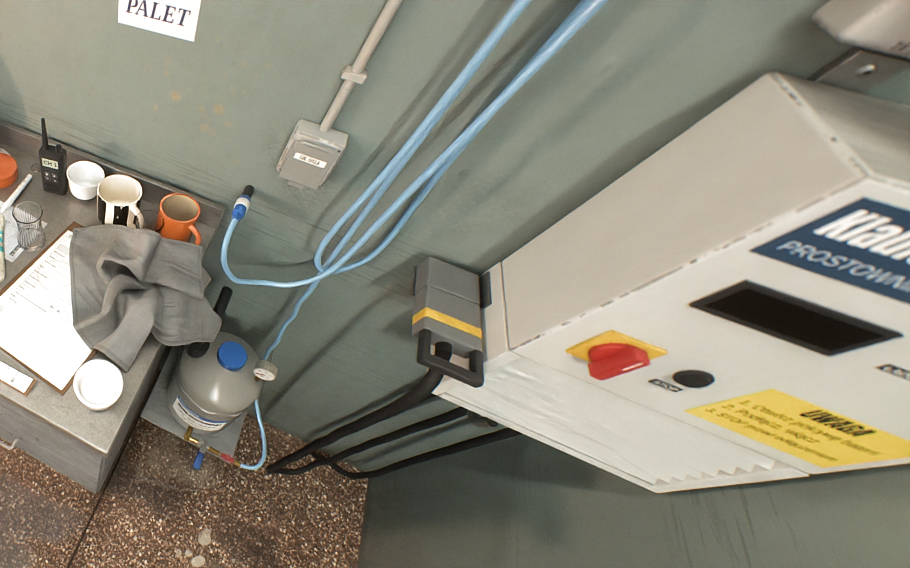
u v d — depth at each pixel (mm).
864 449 443
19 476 1403
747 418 480
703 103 447
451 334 623
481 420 789
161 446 1487
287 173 685
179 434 1226
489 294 656
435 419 964
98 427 645
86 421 649
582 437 637
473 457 1052
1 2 765
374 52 555
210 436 1227
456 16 490
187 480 1427
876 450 438
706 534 584
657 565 621
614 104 481
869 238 325
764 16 387
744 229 364
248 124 716
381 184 645
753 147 385
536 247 605
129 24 682
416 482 1216
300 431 1482
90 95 827
